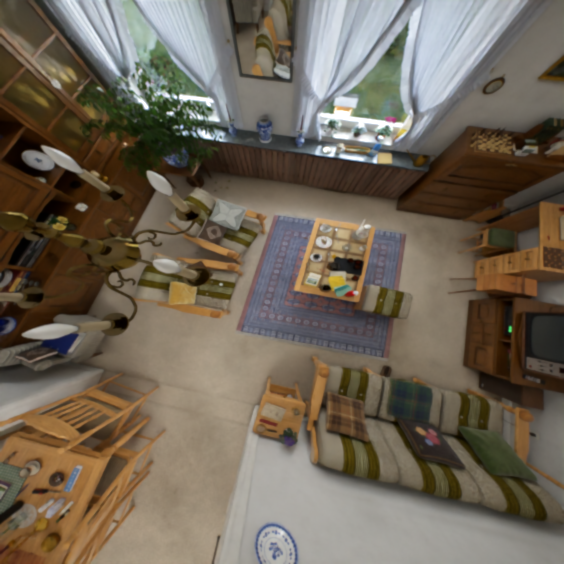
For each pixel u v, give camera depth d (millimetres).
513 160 1830
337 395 1953
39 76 1698
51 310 2222
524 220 2473
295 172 2792
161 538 2074
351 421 1745
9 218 315
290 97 2011
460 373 2418
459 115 1876
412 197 2627
